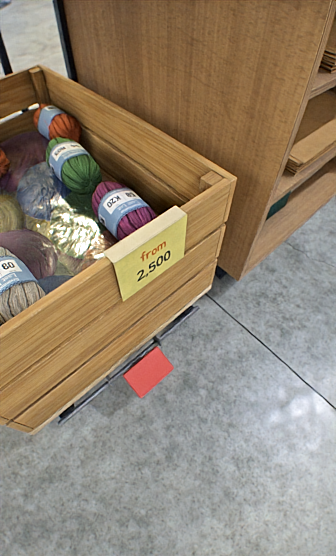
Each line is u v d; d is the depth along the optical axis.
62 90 0.604
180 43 0.437
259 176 0.483
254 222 0.553
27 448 0.581
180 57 0.454
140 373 0.527
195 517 0.520
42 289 0.398
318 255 0.855
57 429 0.603
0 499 0.526
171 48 0.456
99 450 0.583
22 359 0.325
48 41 1.841
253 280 0.807
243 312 0.754
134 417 0.619
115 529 0.508
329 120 0.645
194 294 0.593
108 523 0.513
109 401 0.636
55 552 0.481
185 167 0.456
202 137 0.527
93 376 0.500
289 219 0.797
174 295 0.521
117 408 0.629
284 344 0.708
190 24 0.403
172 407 0.631
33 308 0.294
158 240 0.356
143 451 0.584
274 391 0.649
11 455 0.572
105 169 0.671
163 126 0.588
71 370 0.427
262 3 0.315
